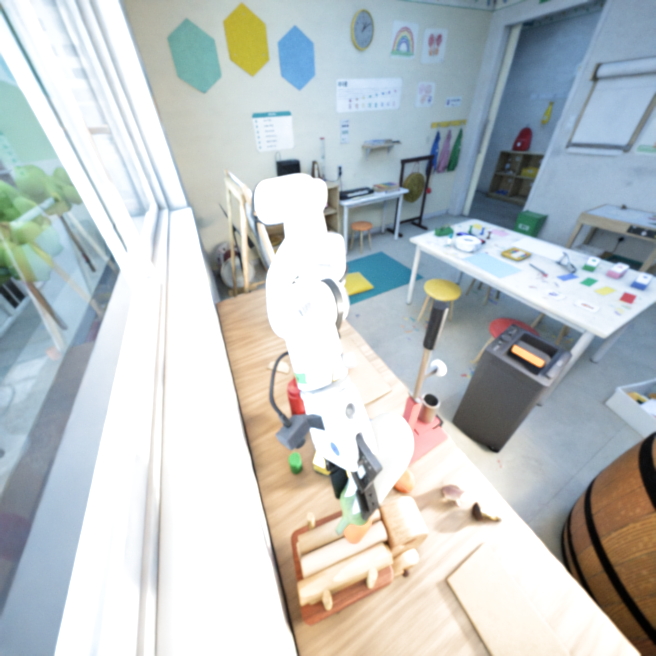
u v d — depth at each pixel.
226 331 1.118
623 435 1.384
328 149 2.887
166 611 0.303
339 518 0.457
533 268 1.598
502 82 3.201
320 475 0.657
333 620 0.469
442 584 0.497
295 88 2.458
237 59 2.158
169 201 1.645
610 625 0.449
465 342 1.979
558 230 3.008
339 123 2.803
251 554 0.339
